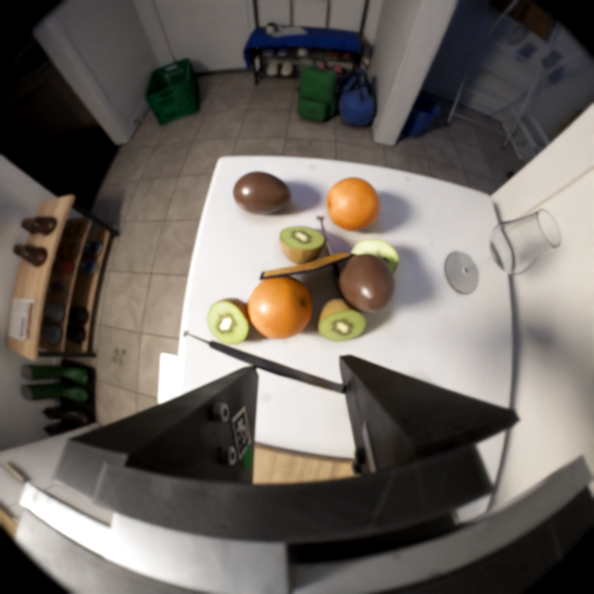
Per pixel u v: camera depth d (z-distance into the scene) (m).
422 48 0.674
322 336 0.269
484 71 1.158
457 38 0.967
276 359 0.283
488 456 0.250
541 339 0.288
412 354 0.285
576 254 0.219
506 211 0.373
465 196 0.341
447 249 0.318
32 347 0.629
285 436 0.263
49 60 0.594
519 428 0.291
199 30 1.128
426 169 1.362
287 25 1.157
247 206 0.283
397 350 0.287
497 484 0.289
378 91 1.256
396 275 0.307
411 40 0.651
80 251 0.945
